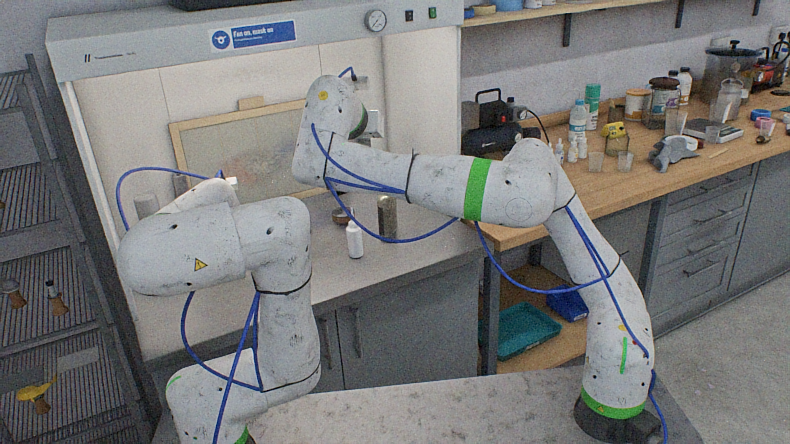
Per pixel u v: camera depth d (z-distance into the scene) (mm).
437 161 1101
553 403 1329
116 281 1945
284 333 1042
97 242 1865
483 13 2074
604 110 2747
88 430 1500
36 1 1538
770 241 2689
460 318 1829
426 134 1835
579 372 1417
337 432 1286
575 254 1271
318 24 1339
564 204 1231
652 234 2160
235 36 1259
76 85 1547
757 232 2589
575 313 2500
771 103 2784
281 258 902
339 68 1899
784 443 2055
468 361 1932
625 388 1153
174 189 1787
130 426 2186
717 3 2897
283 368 1098
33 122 1172
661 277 2328
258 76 1780
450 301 1777
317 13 1328
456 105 1639
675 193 2161
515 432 1259
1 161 1643
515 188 1046
